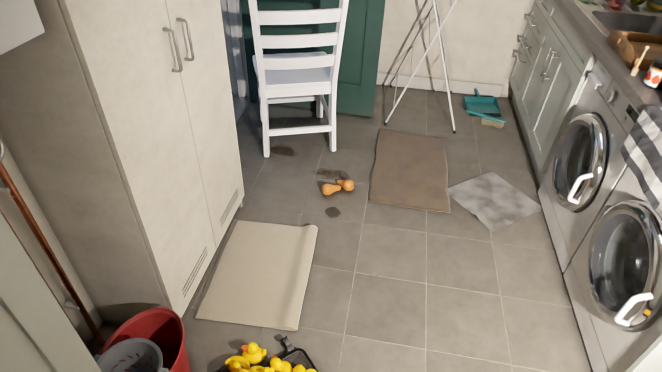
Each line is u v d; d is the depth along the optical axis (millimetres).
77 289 1575
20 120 1124
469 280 1967
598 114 1866
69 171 1215
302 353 1645
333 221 2244
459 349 1700
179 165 1489
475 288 1933
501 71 3248
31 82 1037
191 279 1725
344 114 3104
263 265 1997
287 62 2289
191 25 1437
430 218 2280
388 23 3179
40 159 1205
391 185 2477
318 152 2726
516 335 1754
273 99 2904
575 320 1816
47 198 1311
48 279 1425
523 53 2985
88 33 967
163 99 1324
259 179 2500
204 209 1758
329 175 2545
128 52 1120
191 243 1677
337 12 2147
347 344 1705
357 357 1664
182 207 1556
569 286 1904
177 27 1348
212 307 1812
